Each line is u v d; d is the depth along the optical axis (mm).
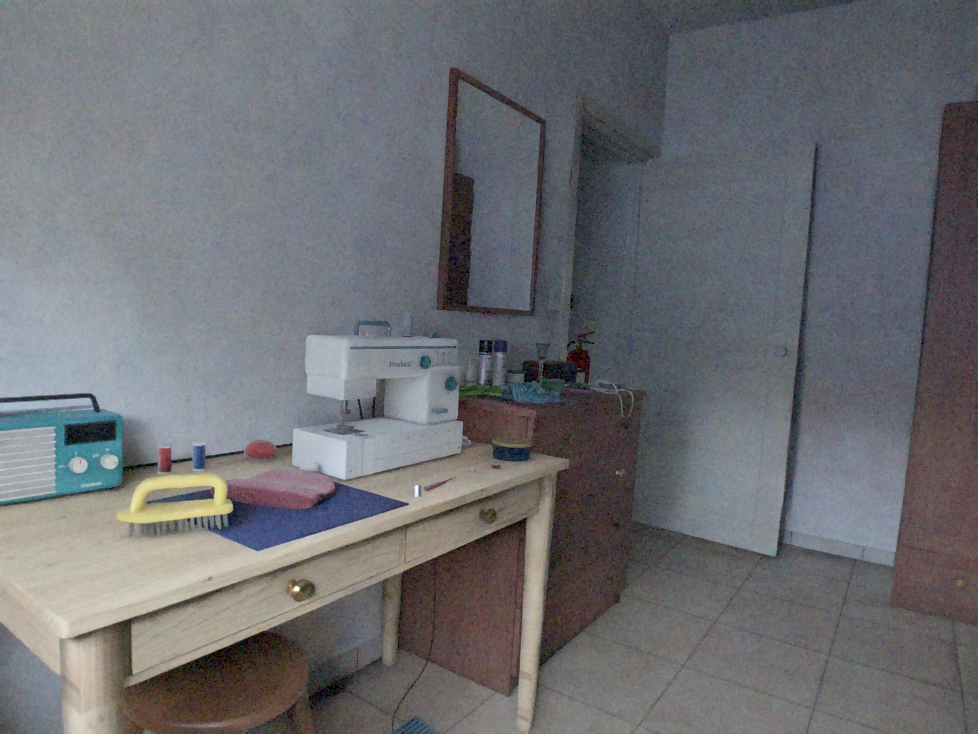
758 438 3142
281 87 1517
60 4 1105
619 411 2263
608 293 3871
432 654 1997
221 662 1134
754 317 3137
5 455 992
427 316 2057
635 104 3271
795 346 3025
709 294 3275
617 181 3810
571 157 2741
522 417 1775
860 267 3096
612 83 3022
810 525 3268
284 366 1611
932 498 2468
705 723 1752
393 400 1574
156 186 1294
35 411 1087
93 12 1153
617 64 3050
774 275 3071
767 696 1897
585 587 2170
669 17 3380
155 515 913
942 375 2436
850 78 3080
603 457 2185
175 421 1381
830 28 3118
